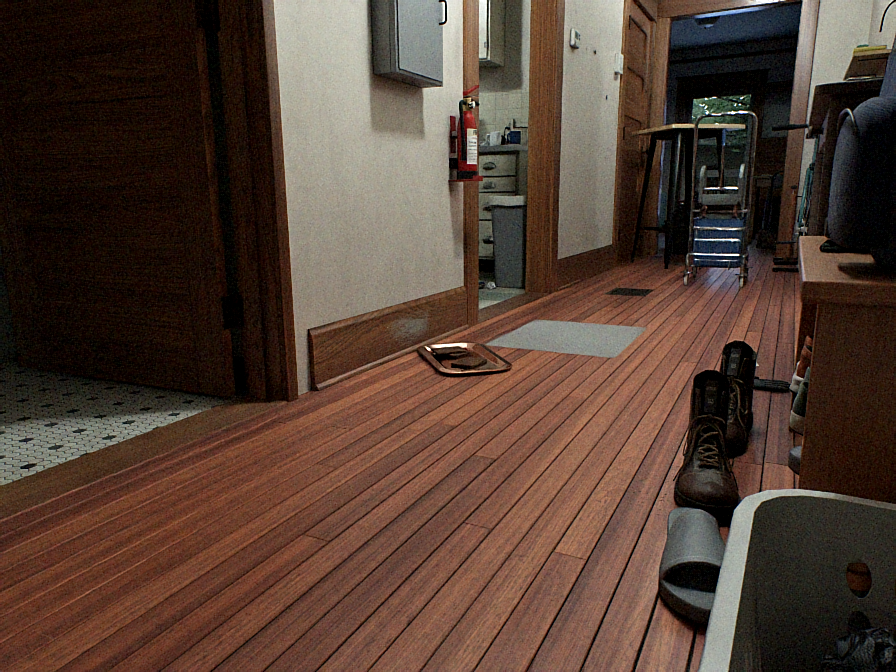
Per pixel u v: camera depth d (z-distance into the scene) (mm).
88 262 2011
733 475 1223
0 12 1954
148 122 1803
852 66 3982
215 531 1136
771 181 7108
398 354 2346
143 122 1811
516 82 5183
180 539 1113
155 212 1841
